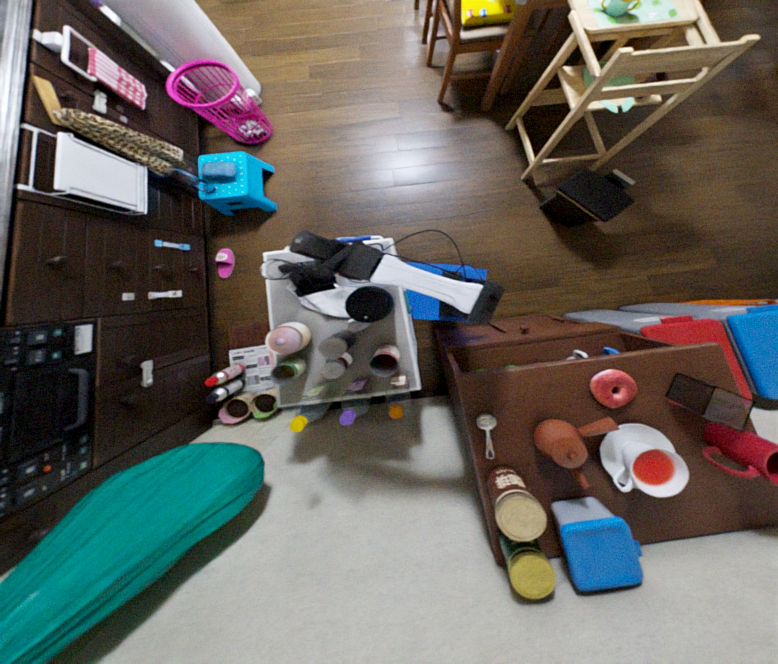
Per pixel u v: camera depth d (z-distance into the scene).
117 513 0.519
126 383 0.918
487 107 1.625
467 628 0.418
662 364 0.569
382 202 1.538
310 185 1.559
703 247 1.483
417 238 1.495
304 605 0.476
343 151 1.603
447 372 1.002
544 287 1.440
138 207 1.022
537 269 1.460
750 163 1.585
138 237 1.062
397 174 1.573
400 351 0.792
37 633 0.372
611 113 1.653
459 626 0.422
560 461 0.474
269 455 0.951
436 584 0.484
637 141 1.614
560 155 1.596
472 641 0.402
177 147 1.352
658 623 0.398
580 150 1.603
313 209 1.530
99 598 0.420
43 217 0.793
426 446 0.895
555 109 1.659
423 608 0.450
